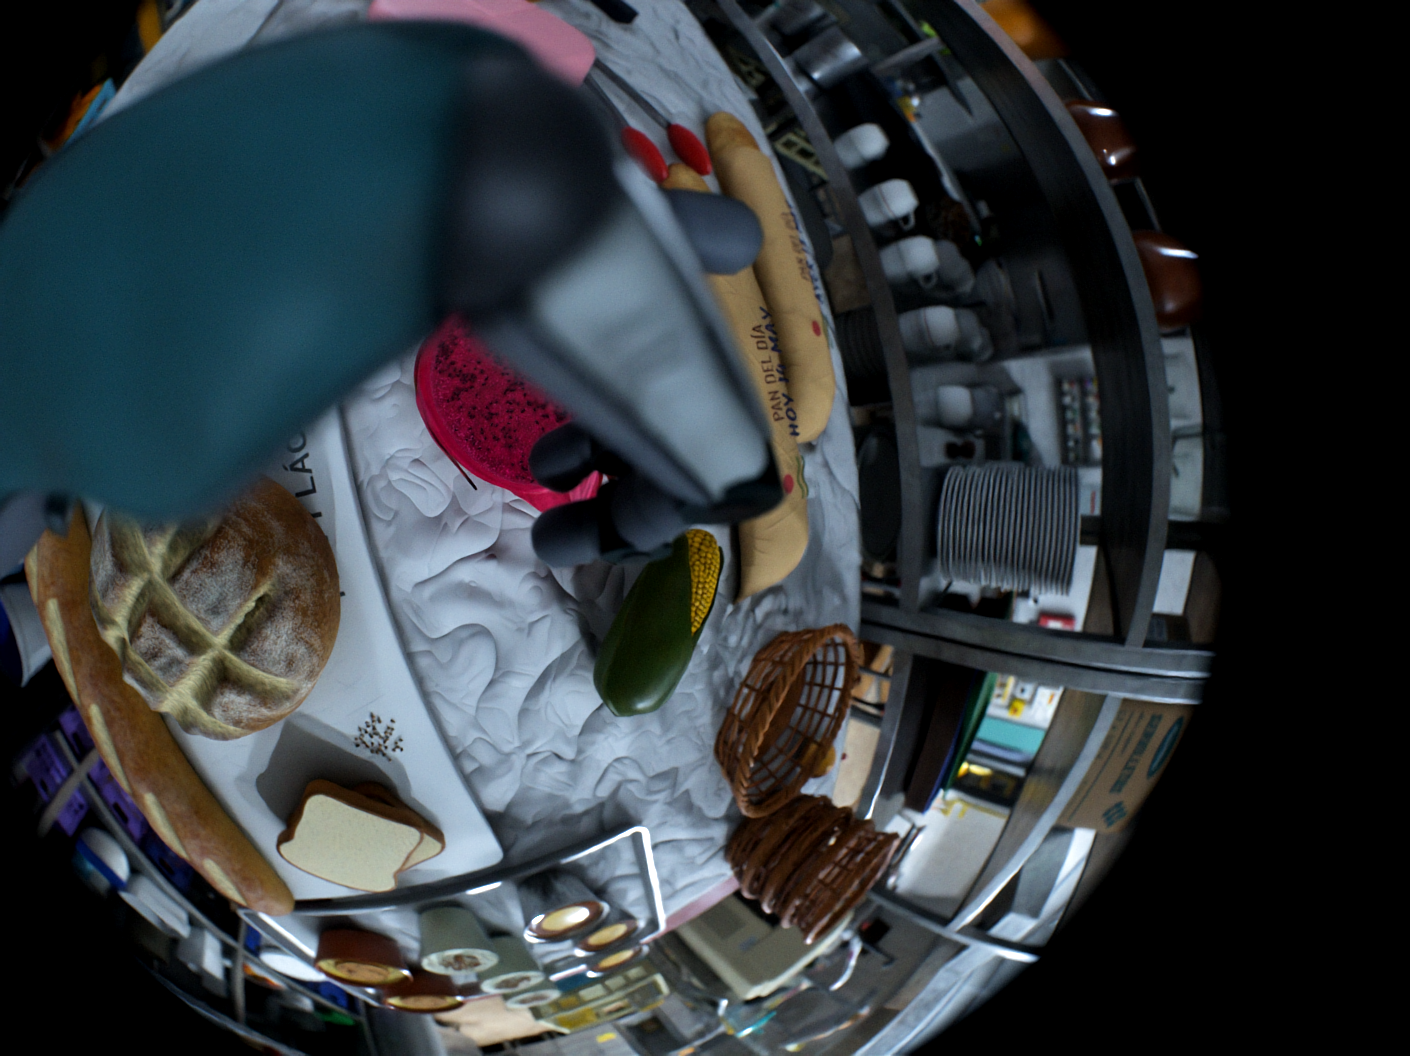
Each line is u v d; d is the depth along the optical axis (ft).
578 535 0.263
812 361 1.010
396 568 0.724
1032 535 0.835
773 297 1.028
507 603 0.819
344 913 0.514
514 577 0.825
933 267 1.179
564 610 0.873
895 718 1.321
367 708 0.629
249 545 0.392
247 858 0.389
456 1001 0.527
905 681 1.291
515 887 0.790
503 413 0.636
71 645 0.231
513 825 0.810
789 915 0.730
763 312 0.917
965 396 1.208
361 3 0.505
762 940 2.368
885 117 1.218
